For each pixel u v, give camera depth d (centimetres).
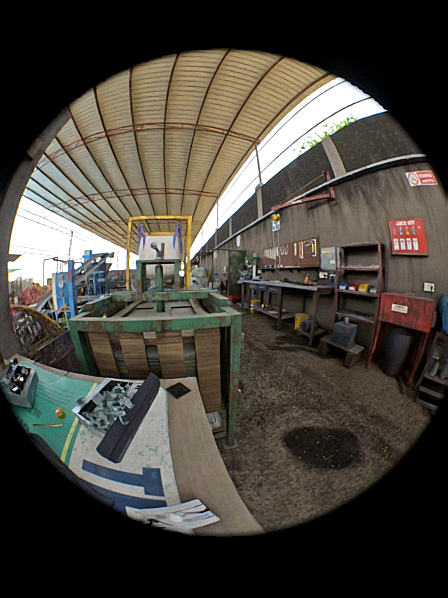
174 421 16.1
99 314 51.6
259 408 93.3
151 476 5.8
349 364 118.9
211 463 9.5
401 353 68.2
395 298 81.6
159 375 50.3
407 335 65.8
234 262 532.1
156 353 51.0
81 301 511.9
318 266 244.6
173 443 12.0
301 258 286.2
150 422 14.8
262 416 84.5
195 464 9.2
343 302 194.3
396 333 80.3
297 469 33.6
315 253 246.2
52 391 10.3
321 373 125.1
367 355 121.1
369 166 85.7
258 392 112.9
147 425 14.0
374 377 86.9
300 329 227.6
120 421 10.6
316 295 182.0
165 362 46.9
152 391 19.3
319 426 62.2
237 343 51.5
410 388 38.0
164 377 47.2
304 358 161.6
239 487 28.3
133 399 15.0
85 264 477.0
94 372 38.2
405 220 70.9
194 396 22.3
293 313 301.1
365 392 74.6
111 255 636.3
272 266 380.2
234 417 56.5
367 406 58.4
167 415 17.0
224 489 5.6
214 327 48.2
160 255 77.9
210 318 47.4
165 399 20.5
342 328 140.5
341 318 197.5
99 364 38.7
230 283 536.1
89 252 593.1
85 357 34.9
